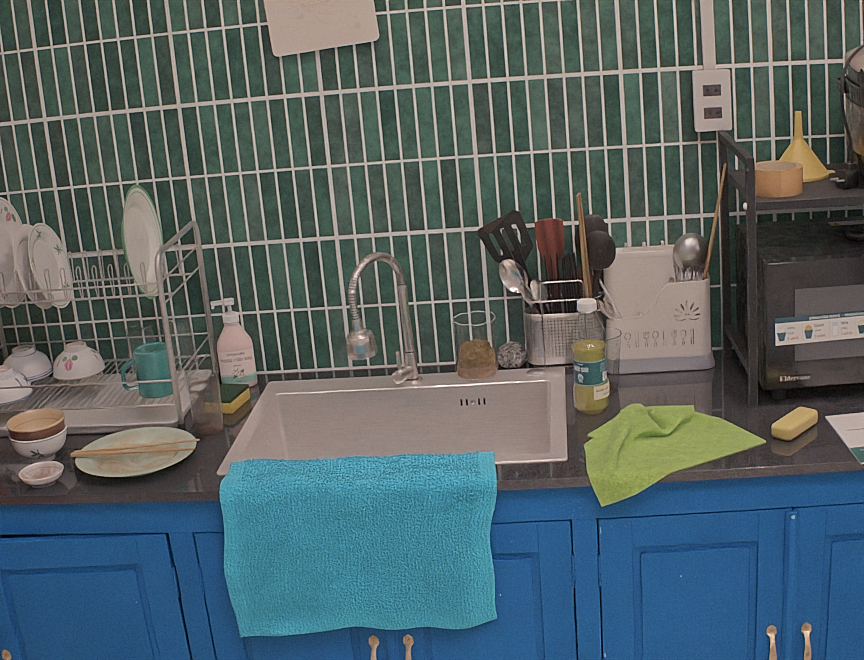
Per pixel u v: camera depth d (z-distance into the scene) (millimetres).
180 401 2477
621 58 2517
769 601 2208
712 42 2475
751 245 2263
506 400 2609
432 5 2517
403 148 2611
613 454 2170
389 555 2215
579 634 2259
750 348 2321
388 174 2630
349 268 2699
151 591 2309
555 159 2590
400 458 2258
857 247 2318
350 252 2688
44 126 2663
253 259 2711
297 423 2665
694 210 2595
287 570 2232
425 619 2245
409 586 2223
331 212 2665
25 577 2309
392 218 2658
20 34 2605
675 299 2538
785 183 2252
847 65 2249
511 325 2705
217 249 2712
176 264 2730
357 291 2713
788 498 2144
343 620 2255
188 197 2683
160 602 2315
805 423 2219
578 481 2148
